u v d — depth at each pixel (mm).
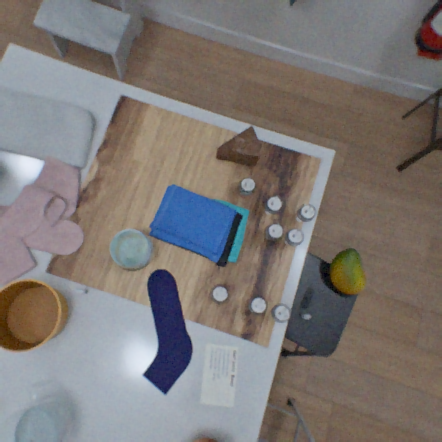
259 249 898
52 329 836
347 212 1878
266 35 1922
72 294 864
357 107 1999
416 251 1847
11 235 874
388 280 1813
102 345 843
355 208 1883
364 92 2018
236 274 883
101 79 980
